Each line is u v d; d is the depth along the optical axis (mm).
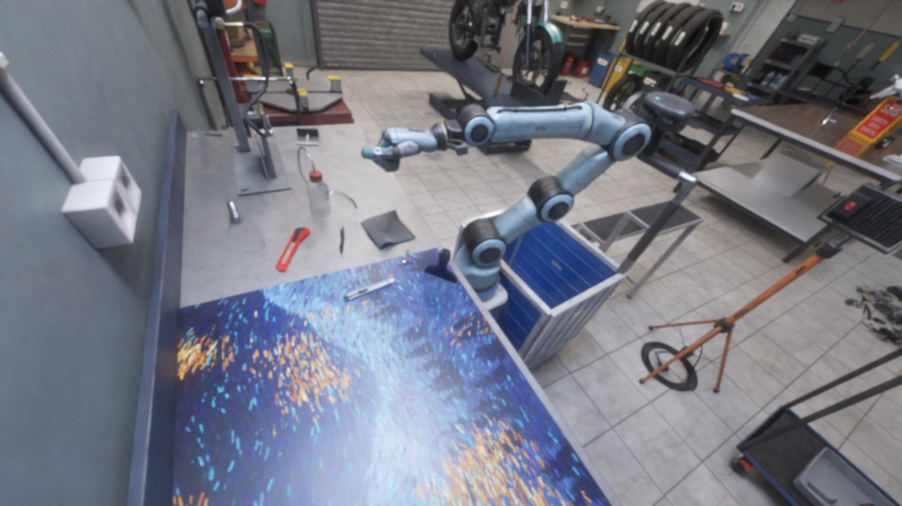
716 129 3562
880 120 2627
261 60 3018
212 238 817
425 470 527
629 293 2172
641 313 2103
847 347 2162
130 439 461
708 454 1519
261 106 898
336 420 560
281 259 786
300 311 702
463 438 569
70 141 507
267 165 1069
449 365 664
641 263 2479
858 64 5068
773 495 1433
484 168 3187
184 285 709
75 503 344
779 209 2975
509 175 3161
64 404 364
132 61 894
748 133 5432
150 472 423
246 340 638
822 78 5068
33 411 324
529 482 536
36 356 344
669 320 2096
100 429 408
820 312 2380
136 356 532
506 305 1280
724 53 4730
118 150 665
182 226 823
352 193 1042
